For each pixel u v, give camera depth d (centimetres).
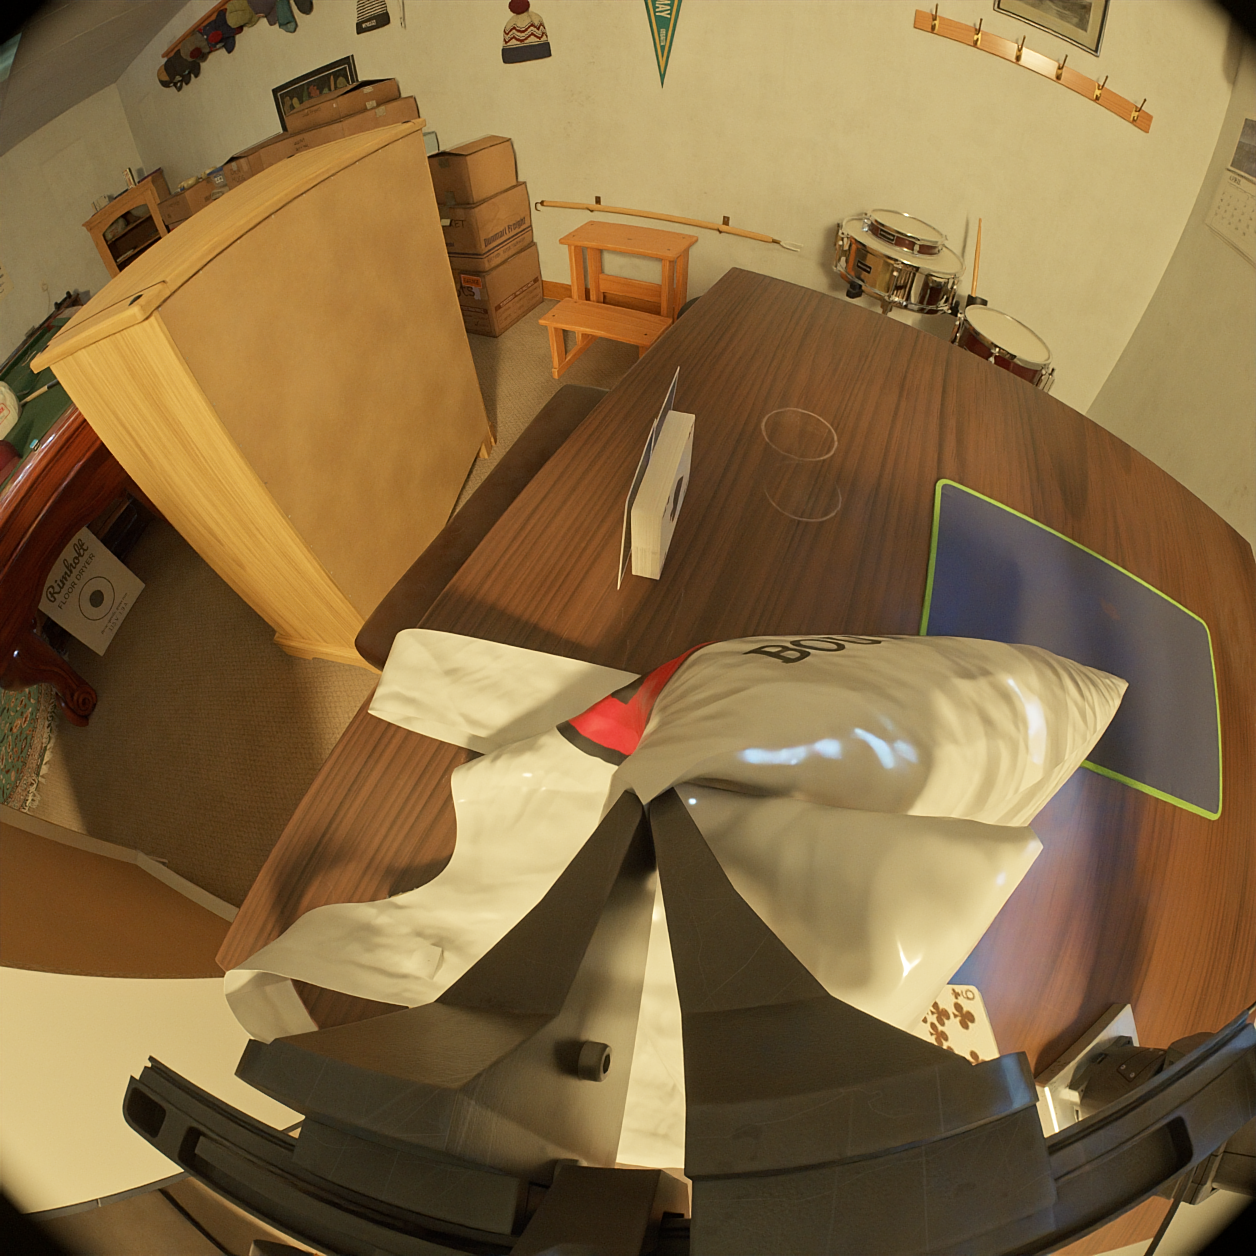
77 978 23.2
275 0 80.3
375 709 28.2
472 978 5.6
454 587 34.3
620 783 9.9
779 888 8.6
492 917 24.1
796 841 8.8
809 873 8.4
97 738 113.9
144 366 45.3
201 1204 43.9
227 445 59.2
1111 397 112.2
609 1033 6.4
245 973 19.1
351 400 86.0
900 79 80.4
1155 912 21.0
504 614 33.3
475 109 137.2
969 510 36.9
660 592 33.9
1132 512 38.2
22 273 144.9
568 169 152.5
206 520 77.5
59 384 90.1
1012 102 67.9
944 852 7.9
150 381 47.7
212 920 78.4
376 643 51.1
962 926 7.2
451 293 112.5
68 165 123.9
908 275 101.8
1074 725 15.8
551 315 159.8
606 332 153.3
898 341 49.0
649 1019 10.6
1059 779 16.4
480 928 23.7
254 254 51.0
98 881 59.0
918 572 34.5
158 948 48.9
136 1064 25.9
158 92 124.4
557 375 177.9
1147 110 41.3
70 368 43.2
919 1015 7.7
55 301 189.8
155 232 220.4
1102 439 43.5
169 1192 42.0
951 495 37.6
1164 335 79.9
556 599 33.8
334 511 88.2
